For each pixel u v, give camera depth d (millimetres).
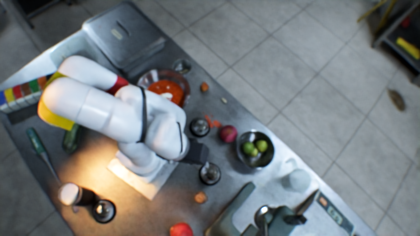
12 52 1994
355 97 2128
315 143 1916
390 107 2128
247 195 835
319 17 2483
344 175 1834
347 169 1855
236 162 899
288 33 2343
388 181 1845
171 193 836
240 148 906
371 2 2706
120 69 980
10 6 2203
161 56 1050
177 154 555
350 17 2545
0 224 1468
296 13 2467
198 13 2335
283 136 1914
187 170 871
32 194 1574
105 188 821
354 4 2647
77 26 2156
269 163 858
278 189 874
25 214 1518
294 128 1950
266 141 914
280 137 1909
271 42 2276
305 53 2265
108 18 1020
